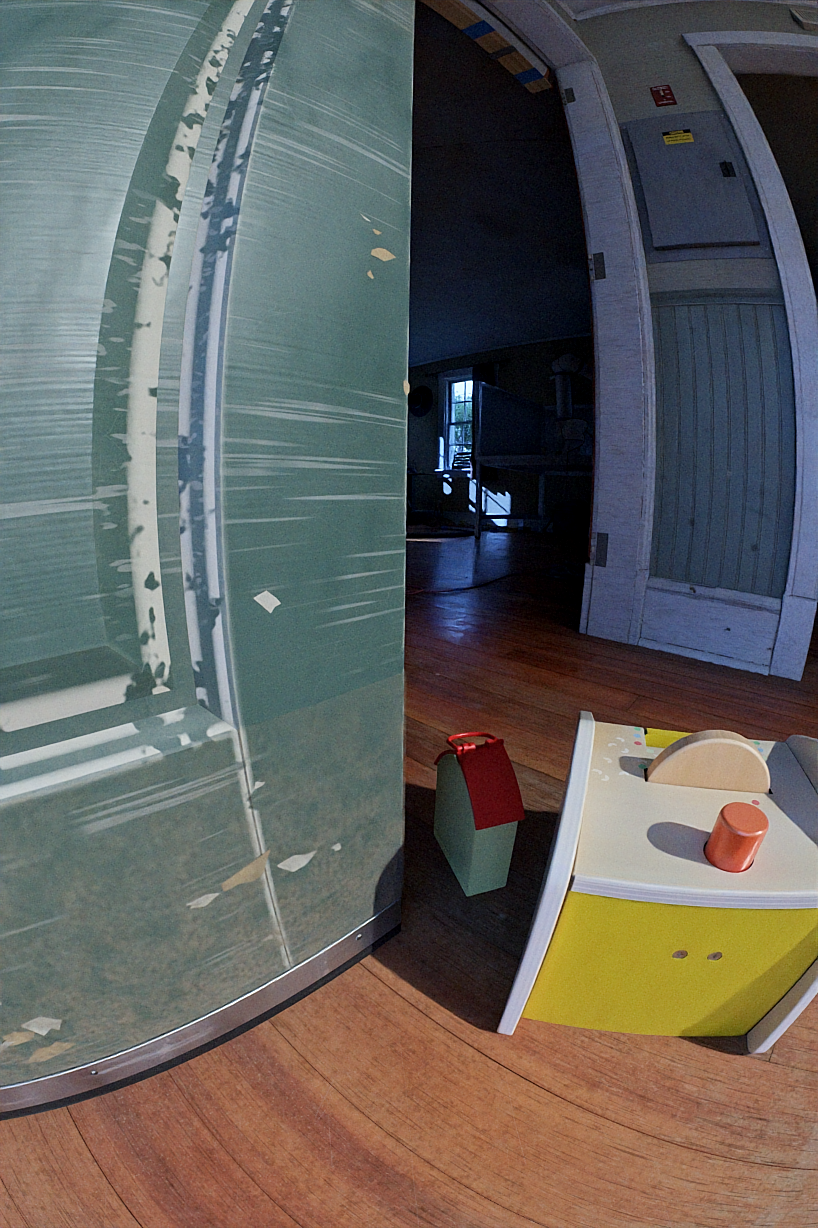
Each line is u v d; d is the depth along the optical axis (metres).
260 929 0.221
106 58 0.057
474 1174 0.118
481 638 1.175
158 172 0.112
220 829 0.196
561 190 1.960
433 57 0.939
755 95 0.608
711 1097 0.132
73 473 0.131
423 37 0.805
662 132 0.652
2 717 0.126
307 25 0.103
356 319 0.199
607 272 0.933
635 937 0.195
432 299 3.989
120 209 0.107
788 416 0.757
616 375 1.005
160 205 0.121
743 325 0.768
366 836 0.276
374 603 0.245
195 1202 0.073
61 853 0.137
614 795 0.266
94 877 0.148
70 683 0.145
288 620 0.207
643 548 1.065
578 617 1.398
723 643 0.963
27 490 0.119
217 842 0.195
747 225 0.636
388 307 0.211
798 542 0.792
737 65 0.374
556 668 0.965
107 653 0.153
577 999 0.220
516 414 4.361
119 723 0.166
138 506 0.157
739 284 0.736
